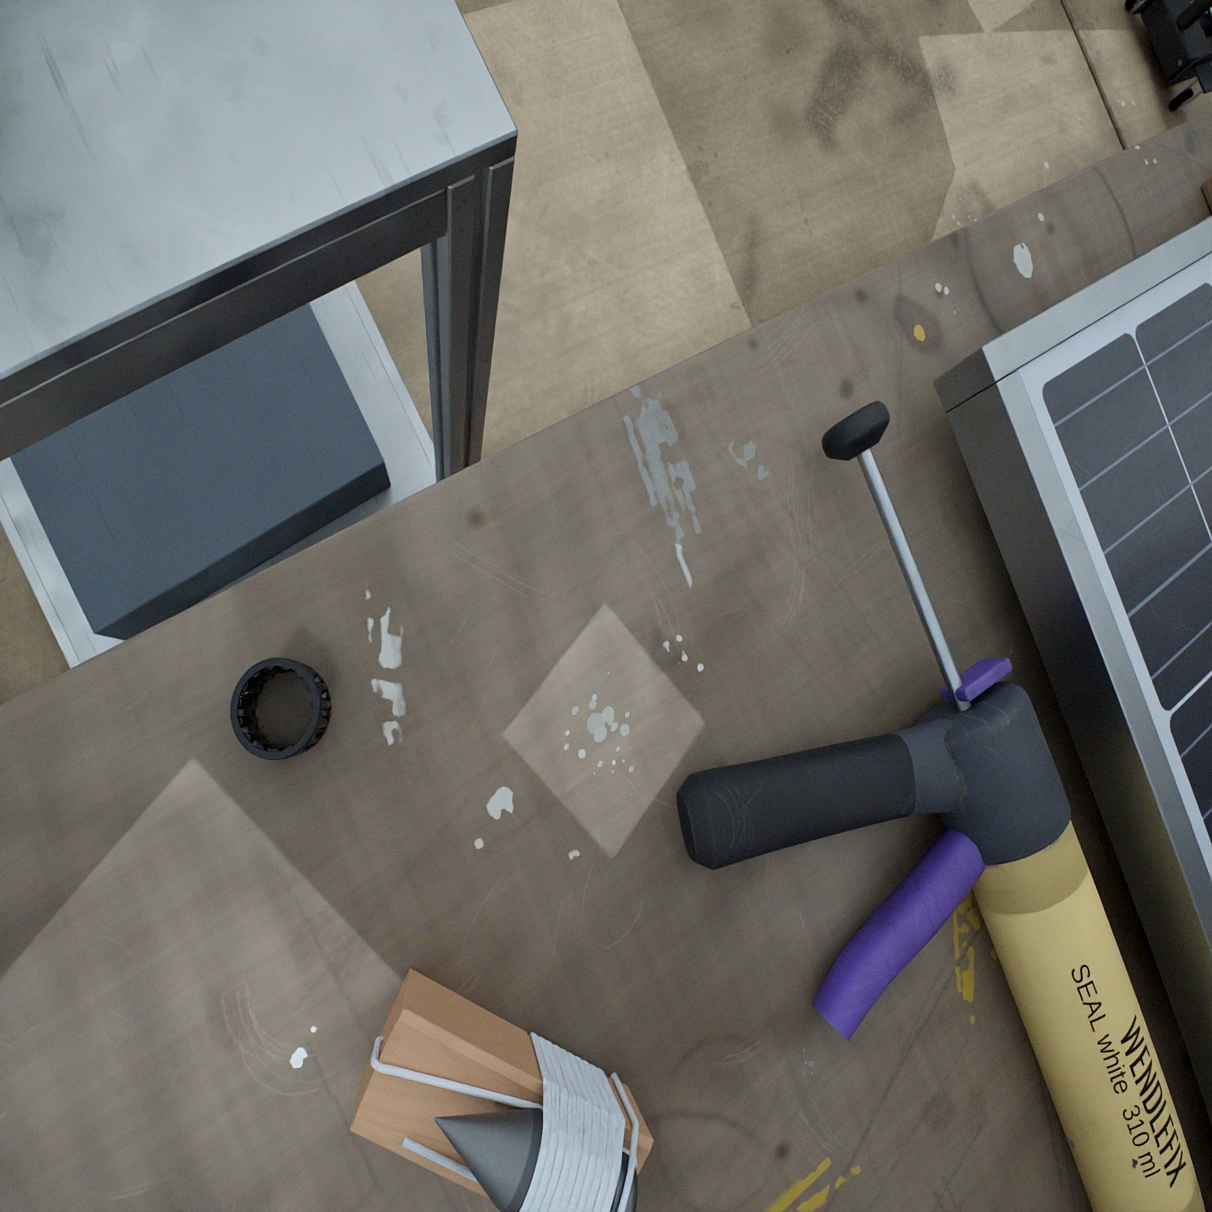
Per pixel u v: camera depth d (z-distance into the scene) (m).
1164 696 0.320
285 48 0.295
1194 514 0.337
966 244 0.391
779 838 0.291
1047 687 0.376
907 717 0.349
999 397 0.309
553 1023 0.288
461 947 0.281
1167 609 0.326
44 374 0.267
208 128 0.283
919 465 0.367
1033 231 0.407
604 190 1.279
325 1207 0.259
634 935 0.301
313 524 0.914
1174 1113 0.310
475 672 0.294
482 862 0.287
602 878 0.300
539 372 1.210
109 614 0.780
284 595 0.276
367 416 0.978
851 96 1.461
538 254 1.231
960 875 0.307
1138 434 0.332
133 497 0.798
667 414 0.329
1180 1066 0.378
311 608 0.278
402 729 0.283
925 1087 0.332
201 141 0.282
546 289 1.229
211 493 0.822
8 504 0.847
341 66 0.301
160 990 0.251
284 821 0.268
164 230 0.275
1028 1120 0.347
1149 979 0.377
